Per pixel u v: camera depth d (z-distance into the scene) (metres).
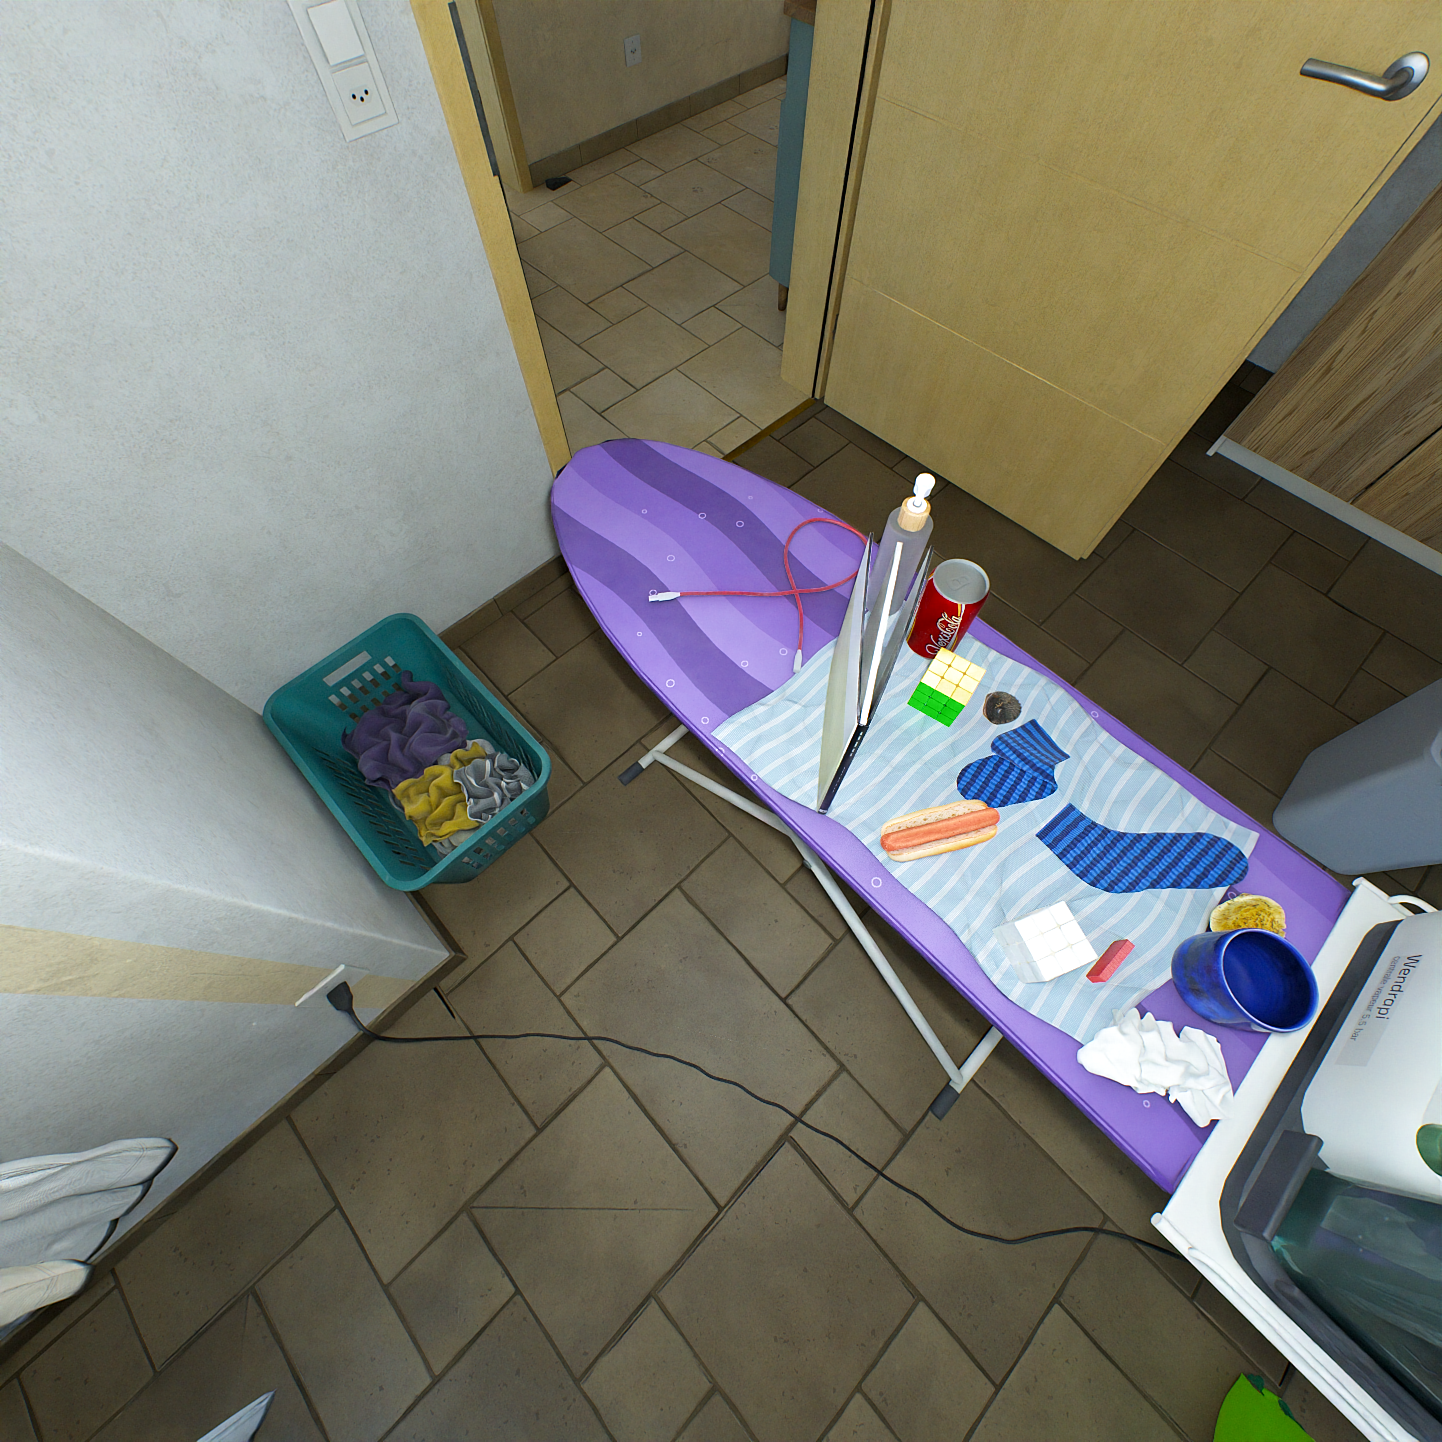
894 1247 1.166
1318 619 1.778
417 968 1.243
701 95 3.008
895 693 0.763
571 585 1.826
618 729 1.624
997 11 1.199
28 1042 0.651
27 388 0.830
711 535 0.871
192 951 0.737
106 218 0.780
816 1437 1.056
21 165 0.710
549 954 1.387
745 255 2.544
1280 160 1.071
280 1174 1.212
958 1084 1.256
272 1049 1.040
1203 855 0.673
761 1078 1.284
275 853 0.929
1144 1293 1.138
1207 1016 0.585
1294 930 0.645
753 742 0.734
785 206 2.066
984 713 0.748
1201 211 1.180
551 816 1.523
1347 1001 0.596
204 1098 0.989
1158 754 0.736
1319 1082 0.554
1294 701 1.664
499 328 1.225
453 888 1.448
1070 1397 1.078
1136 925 0.646
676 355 2.272
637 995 1.351
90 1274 0.643
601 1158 1.224
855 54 1.412
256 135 0.824
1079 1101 0.585
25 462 0.876
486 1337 1.110
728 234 2.609
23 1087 0.689
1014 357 1.597
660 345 2.296
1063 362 1.523
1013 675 0.774
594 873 1.464
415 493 1.335
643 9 2.610
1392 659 1.721
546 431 1.450
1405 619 1.778
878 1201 1.196
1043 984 0.621
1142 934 0.642
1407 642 1.746
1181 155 1.151
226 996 0.846
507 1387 1.082
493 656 1.719
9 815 0.519
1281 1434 0.973
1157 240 1.252
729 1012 1.337
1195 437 2.094
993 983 0.626
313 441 1.123
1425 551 1.837
